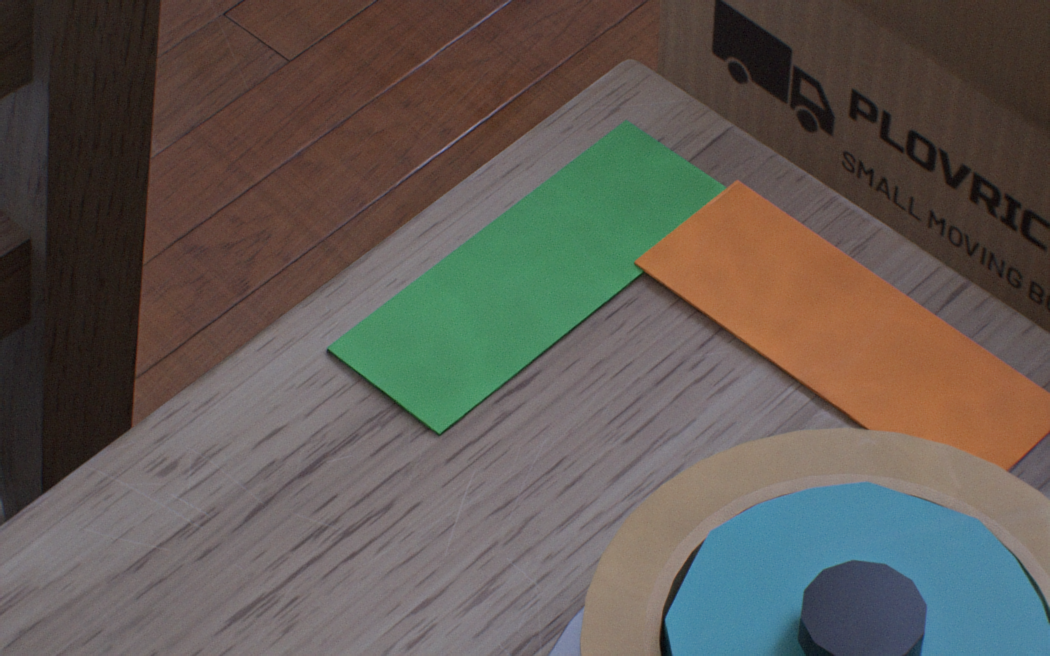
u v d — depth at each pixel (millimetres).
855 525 608
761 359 710
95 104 827
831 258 727
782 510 611
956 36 857
